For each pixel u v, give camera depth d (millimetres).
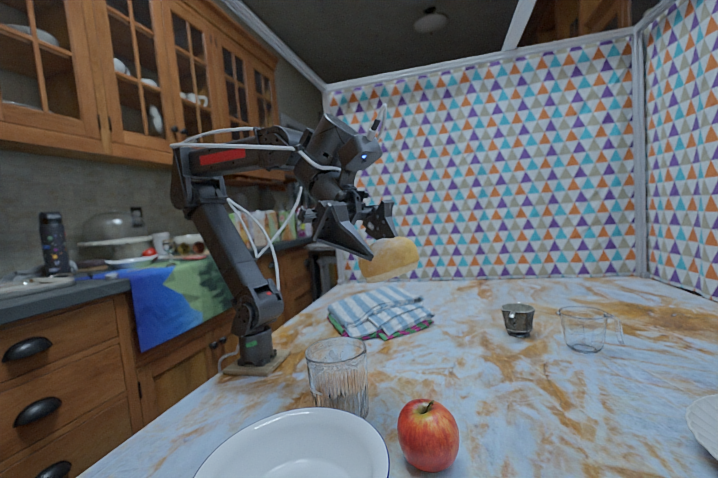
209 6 1944
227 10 2728
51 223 1158
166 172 2019
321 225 423
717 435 338
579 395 450
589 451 351
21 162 1332
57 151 1365
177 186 631
